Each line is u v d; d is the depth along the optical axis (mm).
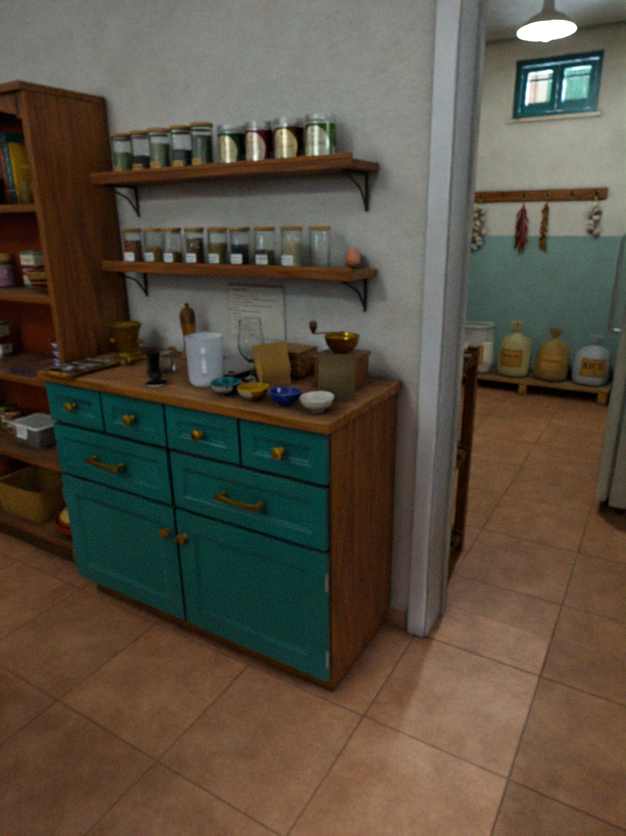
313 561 1534
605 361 4346
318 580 1544
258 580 1673
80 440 1908
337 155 1458
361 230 1658
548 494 2951
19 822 1359
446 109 1436
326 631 1584
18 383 2746
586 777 1451
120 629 2012
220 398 1573
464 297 1691
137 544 1923
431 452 1733
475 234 4737
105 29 1911
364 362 1662
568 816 1356
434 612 2004
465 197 1594
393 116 1520
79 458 1951
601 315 4494
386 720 1630
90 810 1387
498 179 4590
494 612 2072
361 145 1586
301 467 1462
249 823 1353
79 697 1723
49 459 2304
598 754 1513
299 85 1626
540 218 4517
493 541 2530
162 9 1779
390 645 1919
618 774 1457
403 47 1458
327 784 1446
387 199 1593
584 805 1381
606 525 2645
